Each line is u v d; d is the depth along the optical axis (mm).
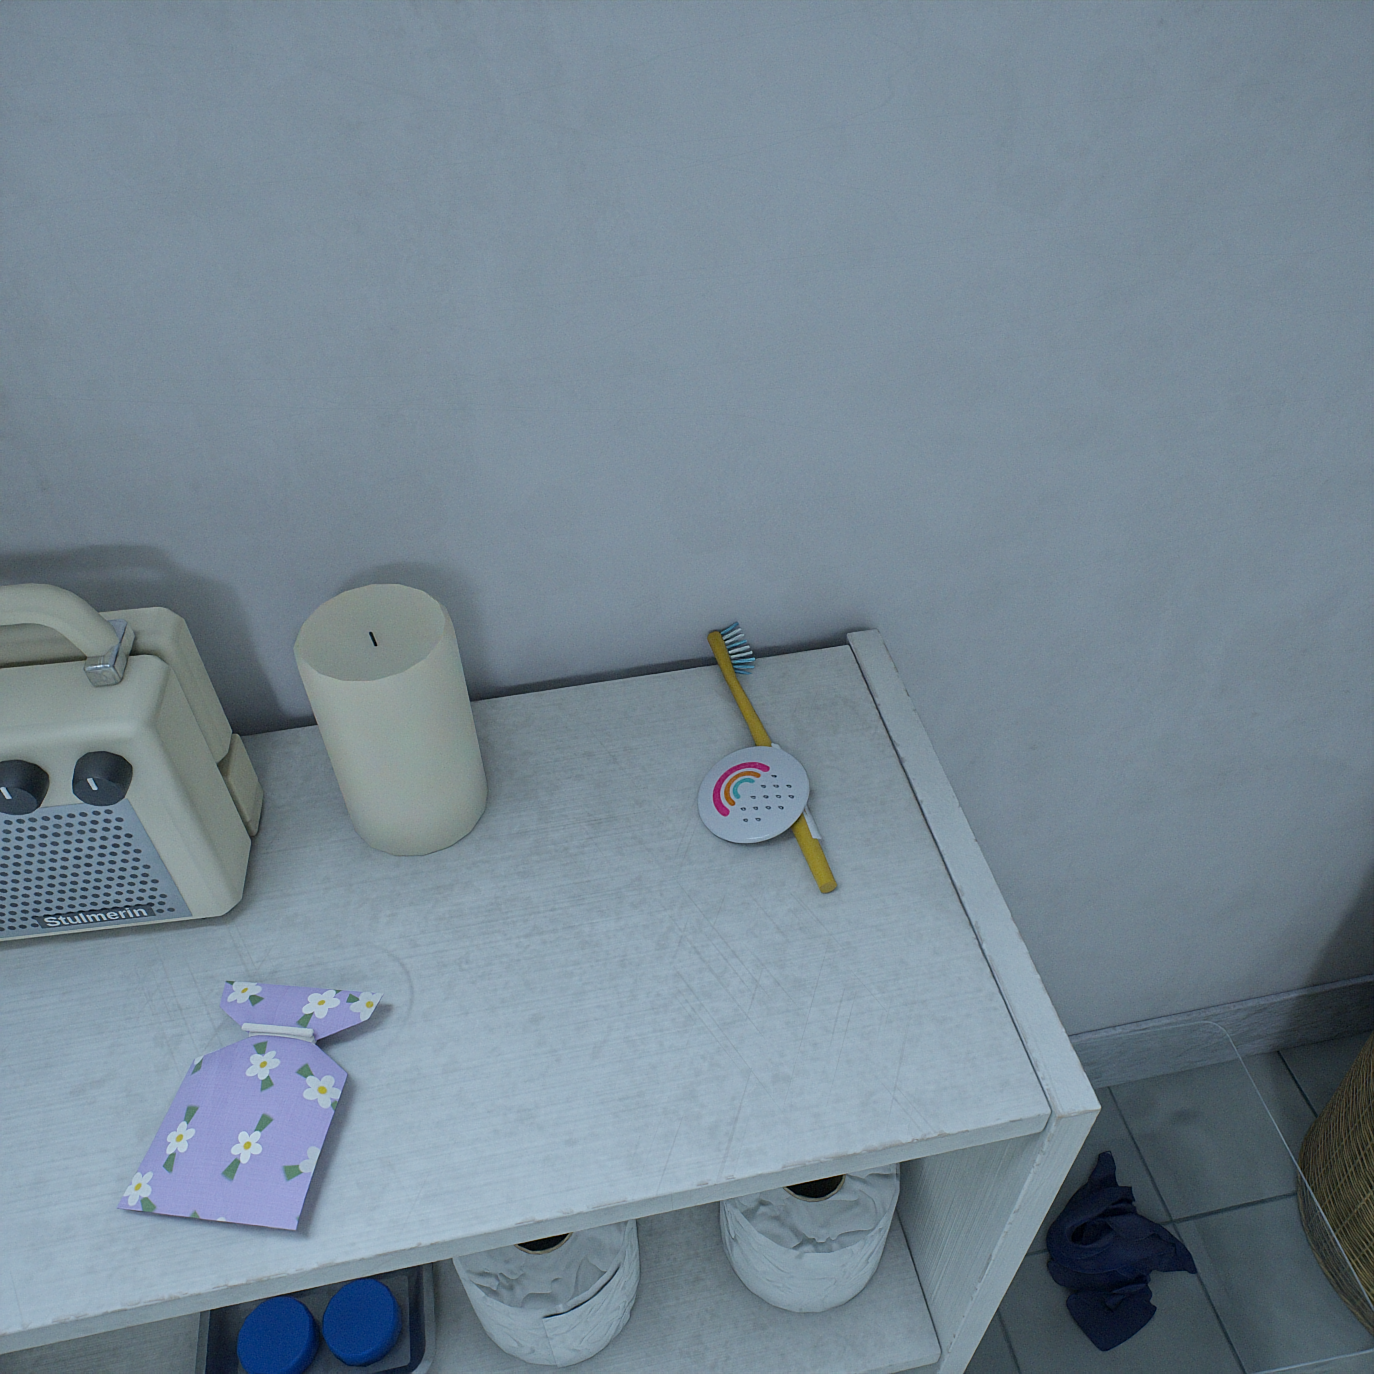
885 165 512
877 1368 713
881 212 526
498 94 460
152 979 533
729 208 511
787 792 583
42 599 451
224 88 440
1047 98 506
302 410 537
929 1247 714
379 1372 710
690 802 602
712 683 662
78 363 501
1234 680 820
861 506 643
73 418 517
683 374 563
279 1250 449
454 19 439
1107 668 783
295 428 542
